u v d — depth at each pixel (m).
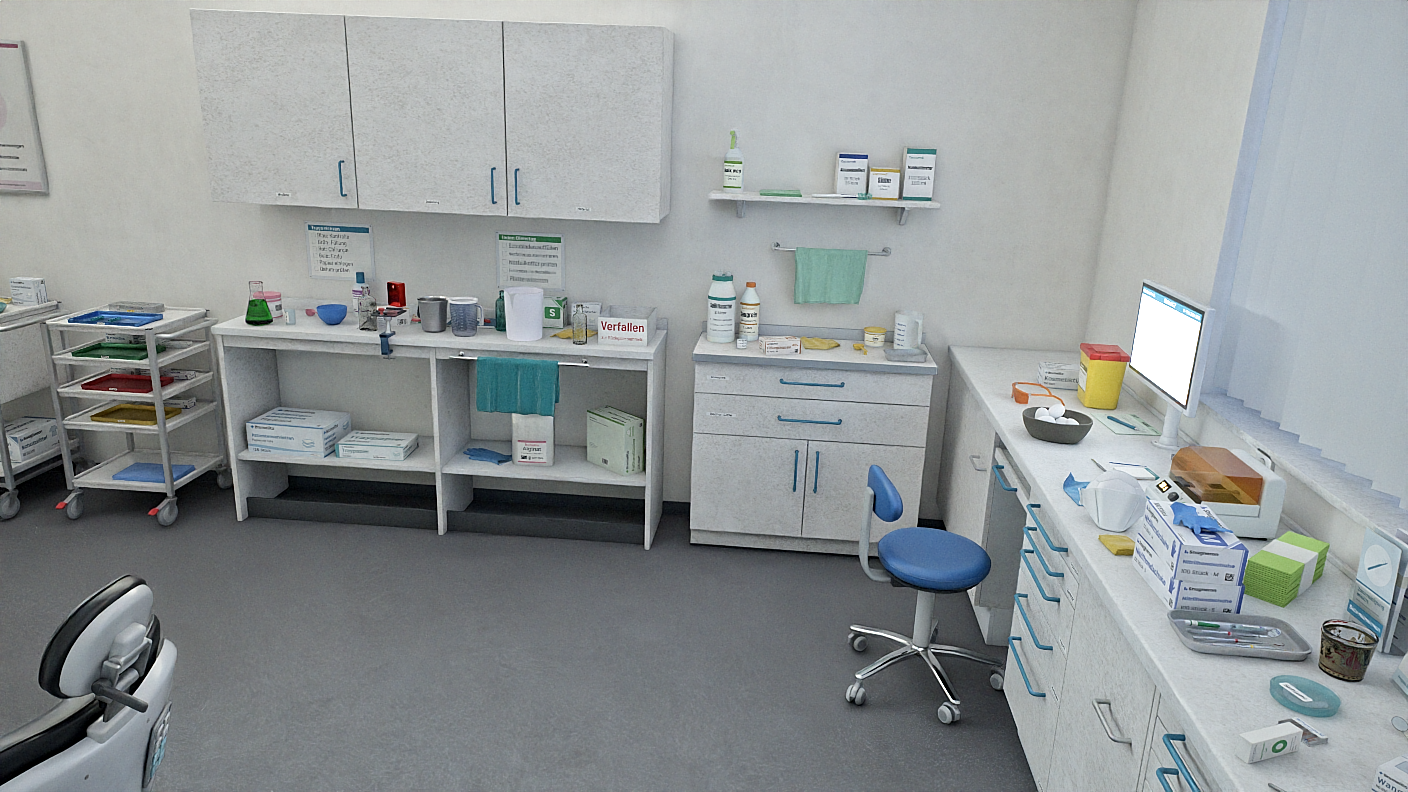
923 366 3.686
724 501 3.939
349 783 2.592
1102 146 3.783
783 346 3.777
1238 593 1.851
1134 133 3.568
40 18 4.016
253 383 4.169
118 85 4.065
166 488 4.050
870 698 3.051
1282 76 2.631
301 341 3.897
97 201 4.216
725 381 3.794
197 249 4.237
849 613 3.565
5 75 4.078
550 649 3.256
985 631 3.410
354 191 3.774
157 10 3.963
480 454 4.147
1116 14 3.648
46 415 4.533
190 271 4.269
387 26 3.587
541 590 3.649
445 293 4.192
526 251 4.102
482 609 3.497
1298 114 2.550
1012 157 3.824
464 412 4.256
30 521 4.080
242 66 3.677
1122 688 1.918
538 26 3.539
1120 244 3.641
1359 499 2.119
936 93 3.782
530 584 3.691
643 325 3.812
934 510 4.272
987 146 3.821
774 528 3.953
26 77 4.070
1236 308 2.813
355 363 4.322
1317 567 2.027
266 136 3.744
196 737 2.757
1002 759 2.787
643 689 3.052
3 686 2.965
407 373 4.313
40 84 4.093
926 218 3.920
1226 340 2.850
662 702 2.989
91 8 3.985
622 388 4.242
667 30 3.607
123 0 3.964
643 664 3.189
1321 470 2.291
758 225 3.988
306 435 4.052
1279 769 1.440
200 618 3.375
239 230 4.195
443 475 4.038
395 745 2.749
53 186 4.215
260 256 4.220
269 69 3.671
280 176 3.784
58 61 4.059
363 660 3.156
